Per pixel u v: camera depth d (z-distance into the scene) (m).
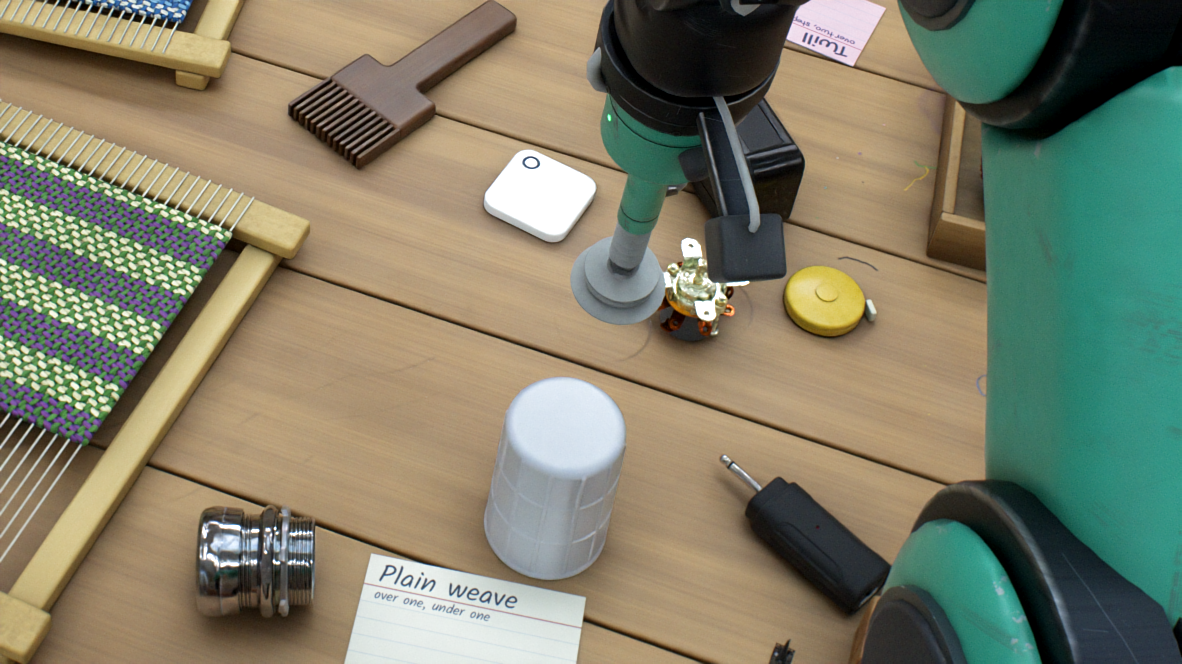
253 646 1.036
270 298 1.206
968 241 1.249
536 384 1.043
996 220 0.352
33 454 1.113
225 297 1.185
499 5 1.396
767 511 1.090
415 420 1.149
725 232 0.673
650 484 1.128
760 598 1.079
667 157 0.745
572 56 1.383
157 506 1.094
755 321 1.221
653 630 1.060
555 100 1.350
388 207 1.268
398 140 1.307
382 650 1.039
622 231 0.838
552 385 1.043
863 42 1.414
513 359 1.186
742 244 0.673
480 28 1.377
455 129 1.323
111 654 1.027
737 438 1.156
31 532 1.076
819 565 1.071
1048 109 0.322
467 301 1.216
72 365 1.119
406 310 1.207
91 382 1.111
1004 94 0.329
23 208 1.201
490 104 1.343
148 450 1.105
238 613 1.026
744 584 1.085
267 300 1.205
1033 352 0.336
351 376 1.168
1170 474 0.309
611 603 1.070
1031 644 0.309
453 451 1.135
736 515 1.117
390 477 1.119
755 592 1.082
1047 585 0.311
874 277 1.254
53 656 1.024
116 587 1.056
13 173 1.222
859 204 1.300
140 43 1.319
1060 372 0.325
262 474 1.114
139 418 1.117
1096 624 0.304
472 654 1.041
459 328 1.200
